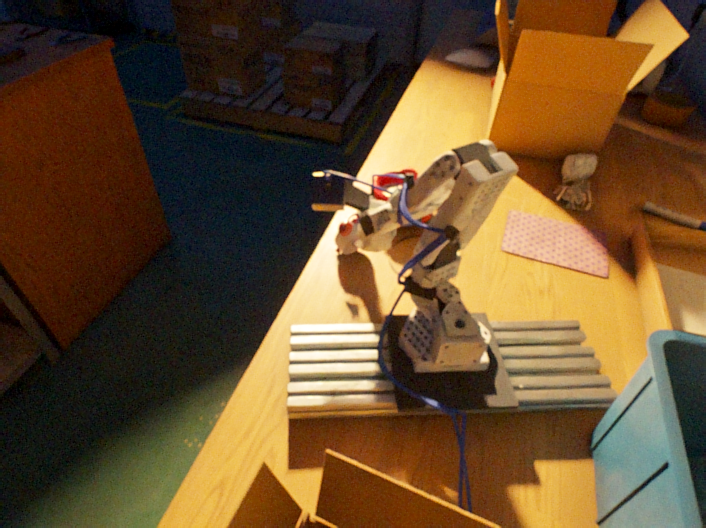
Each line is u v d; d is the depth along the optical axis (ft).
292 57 8.324
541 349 1.812
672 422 1.110
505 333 1.867
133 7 12.404
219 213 7.123
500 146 3.097
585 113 2.794
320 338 1.829
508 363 1.760
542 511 1.468
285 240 6.683
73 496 4.065
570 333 1.874
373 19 10.648
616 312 2.096
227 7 8.072
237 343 5.319
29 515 3.946
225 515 1.440
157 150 8.485
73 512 3.970
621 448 1.372
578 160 2.769
